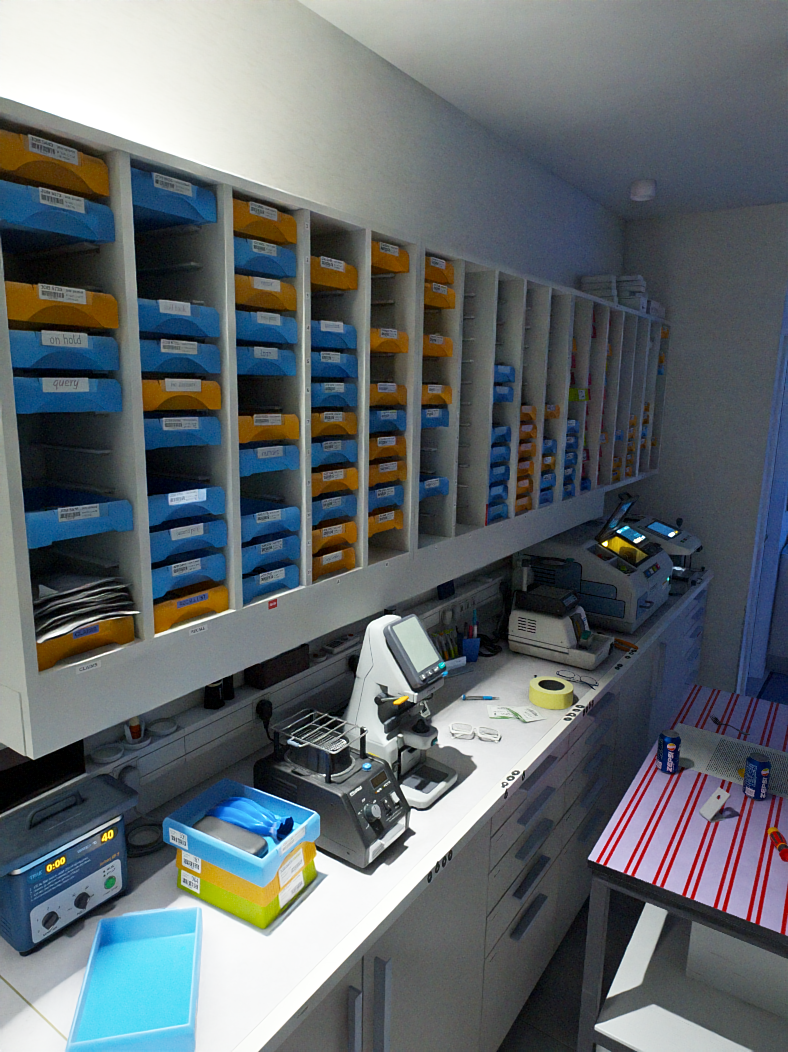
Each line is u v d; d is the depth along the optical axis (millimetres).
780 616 4648
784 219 3236
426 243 1653
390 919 1249
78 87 1209
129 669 1119
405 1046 1408
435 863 1373
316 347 1567
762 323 3350
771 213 3262
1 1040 990
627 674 2501
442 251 1715
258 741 1784
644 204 3299
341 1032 1198
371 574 1639
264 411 1441
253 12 1496
